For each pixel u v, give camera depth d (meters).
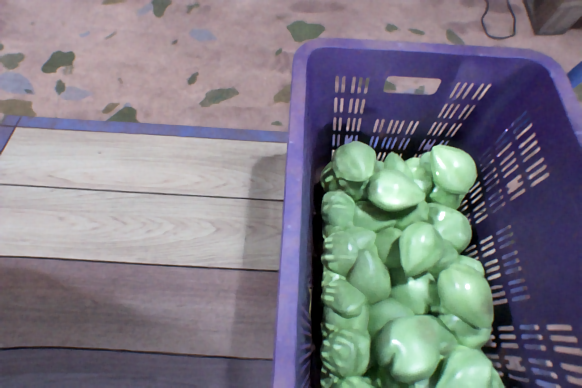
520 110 0.574
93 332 0.627
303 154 0.449
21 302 0.649
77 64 1.254
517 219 0.553
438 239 0.537
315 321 0.632
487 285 0.505
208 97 1.197
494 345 0.633
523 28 1.401
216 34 1.344
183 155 0.808
